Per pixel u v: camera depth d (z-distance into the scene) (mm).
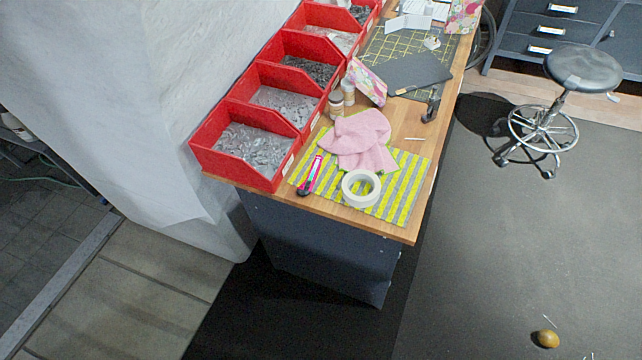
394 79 1287
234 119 1154
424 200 999
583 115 2273
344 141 1085
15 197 2106
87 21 680
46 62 859
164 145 994
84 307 1714
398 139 1134
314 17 1431
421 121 1172
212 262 1816
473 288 1669
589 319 1566
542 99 2374
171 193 1297
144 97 846
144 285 1763
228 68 1110
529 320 1576
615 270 1685
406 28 1482
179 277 1778
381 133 1147
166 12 731
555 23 2094
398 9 1503
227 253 1717
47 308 1720
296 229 1242
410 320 1601
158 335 1622
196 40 891
